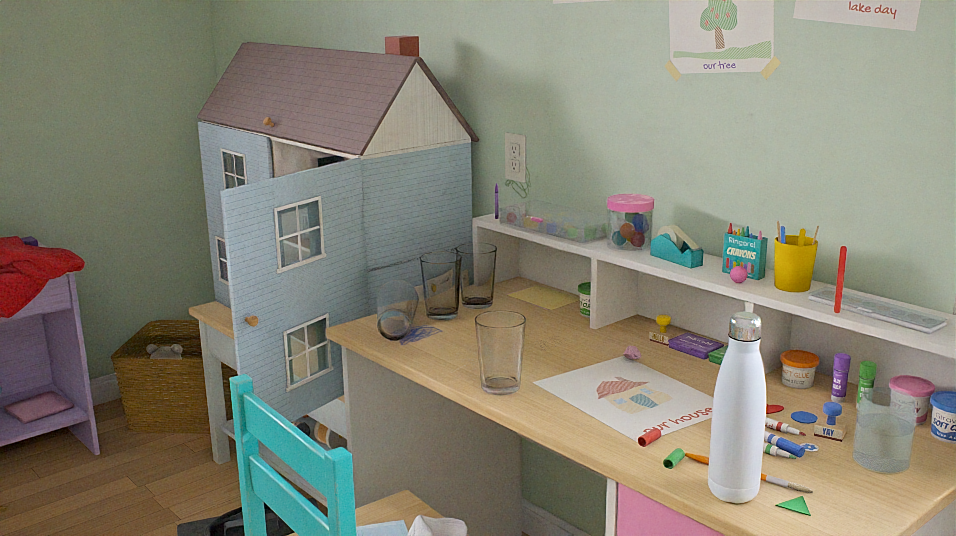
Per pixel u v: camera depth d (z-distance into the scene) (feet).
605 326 6.420
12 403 9.755
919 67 4.945
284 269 6.395
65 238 10.257
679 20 6.010
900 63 5.015
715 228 6.127
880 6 5.032
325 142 7.192
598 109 6.677
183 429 10.113
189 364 9.819
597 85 6.639
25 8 9.515
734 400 4.107
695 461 4.640
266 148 7.840
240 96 8.412
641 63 6.309
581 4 6.599
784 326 5.652
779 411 5.146
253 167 8.081
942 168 4.961
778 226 5.402
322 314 6.791
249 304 6.197
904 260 5.217
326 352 6.911
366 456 6.847
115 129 10.362
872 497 4.301
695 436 4.888
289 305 6.502
